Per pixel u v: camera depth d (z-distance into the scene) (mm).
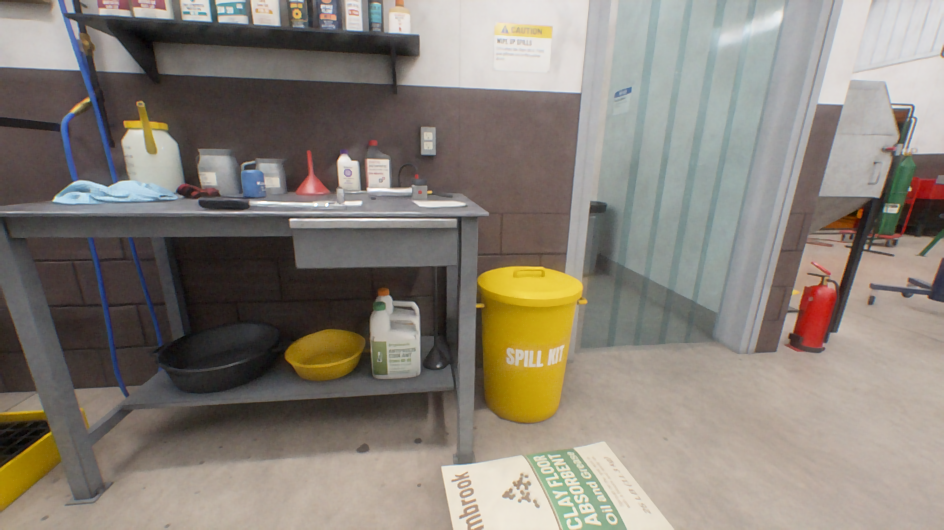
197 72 1456
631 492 1175
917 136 6582
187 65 1446
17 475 1177
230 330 1683
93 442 1197
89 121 1455
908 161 5157
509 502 1098
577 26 1586
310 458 1357
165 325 1706
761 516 1163
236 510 1151
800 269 4060
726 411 1662
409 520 1129
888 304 3039
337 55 1501
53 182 1496
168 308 1610
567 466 1232
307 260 1051
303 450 1394
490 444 1441
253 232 1029
